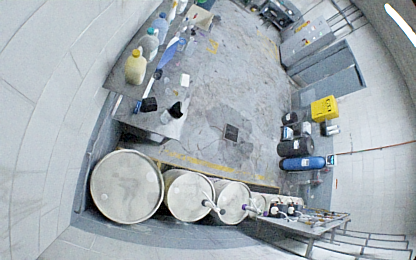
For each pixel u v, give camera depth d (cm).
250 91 321.9
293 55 365.5
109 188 96.5
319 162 226.8
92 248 53.1
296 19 410.1
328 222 107.4
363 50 182.3
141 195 105.8
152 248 79.2
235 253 95.2
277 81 382.5
